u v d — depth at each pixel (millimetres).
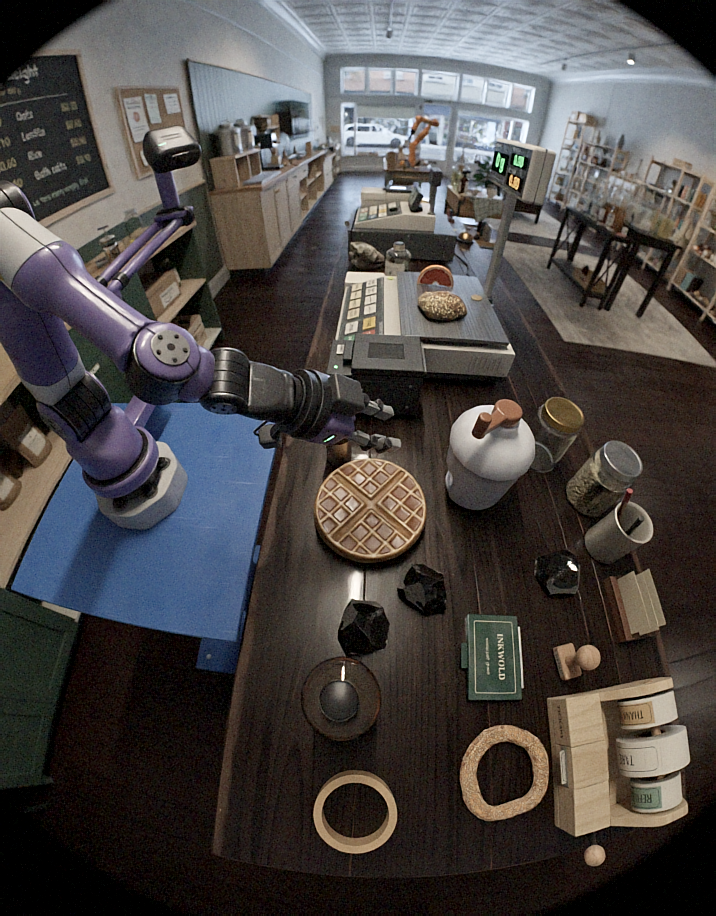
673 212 2122
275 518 517
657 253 4061
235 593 405
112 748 833
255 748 314
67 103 918
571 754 263
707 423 1952
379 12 3114
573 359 2365
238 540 453
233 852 227
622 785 247
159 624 371
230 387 239
